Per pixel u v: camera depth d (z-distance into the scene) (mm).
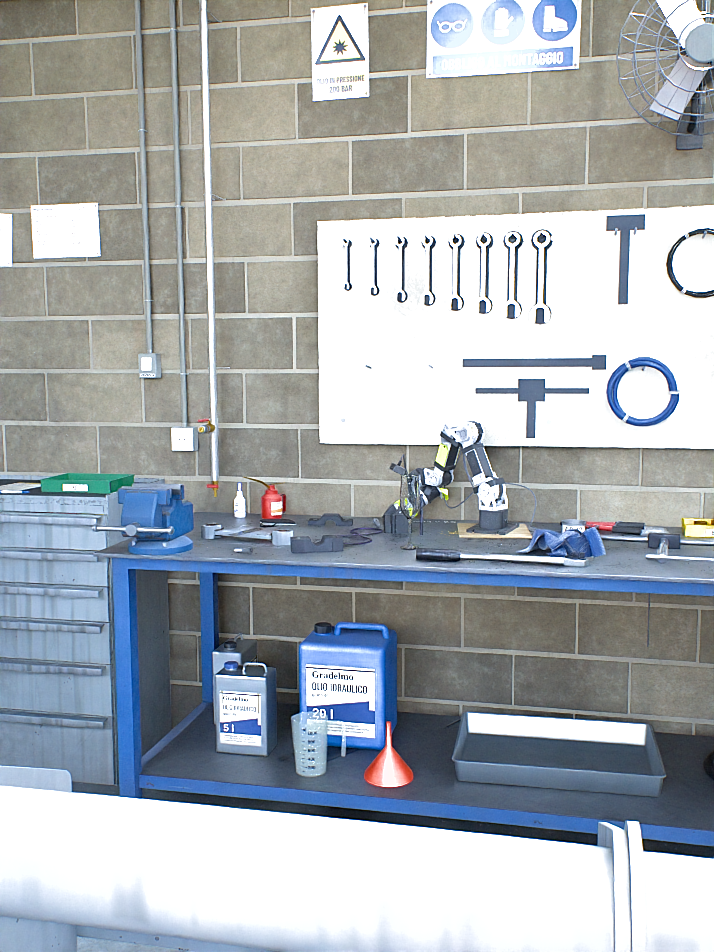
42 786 1102
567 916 639
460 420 3370
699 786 2877
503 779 2878
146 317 3581
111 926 724
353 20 3317
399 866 674
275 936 685
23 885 722
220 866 694
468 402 3356
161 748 3179
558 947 637
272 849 695
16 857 726
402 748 3157
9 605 3313
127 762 2946
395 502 3377
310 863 685
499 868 664
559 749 3141
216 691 3101
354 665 3107
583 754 3102
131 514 2740
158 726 3643
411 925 658
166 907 698
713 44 2801
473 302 3312
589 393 3263
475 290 3306
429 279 3335
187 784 2944
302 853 690
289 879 681
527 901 647
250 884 685
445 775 2952
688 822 2655
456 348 3343
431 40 3268
